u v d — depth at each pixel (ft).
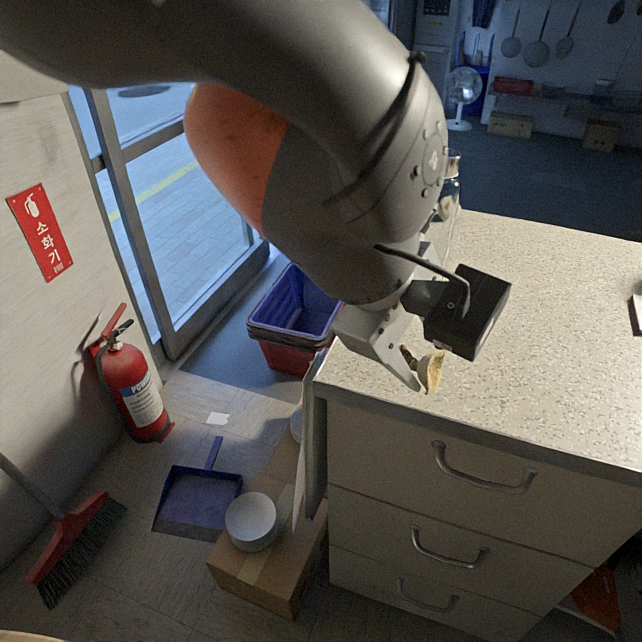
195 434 5.296
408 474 2.299
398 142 0.733
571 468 1.748
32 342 3.782
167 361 6.197
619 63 12.491
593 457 1.684
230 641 3.660
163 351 6.069
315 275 1.116
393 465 2.295
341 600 3.936
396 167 0.754
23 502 4.053
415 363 1.723
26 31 0.526
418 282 1.273
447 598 3.164
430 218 1.455
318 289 6.558
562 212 9.871
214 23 0.536
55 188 3.645
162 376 5.982
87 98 3.895
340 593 3.983
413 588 3.248
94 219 4.150
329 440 2.360
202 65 0.566
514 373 2.023
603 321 2.312
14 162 3.264
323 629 3.746
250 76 0.589
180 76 0.590
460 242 2.913
